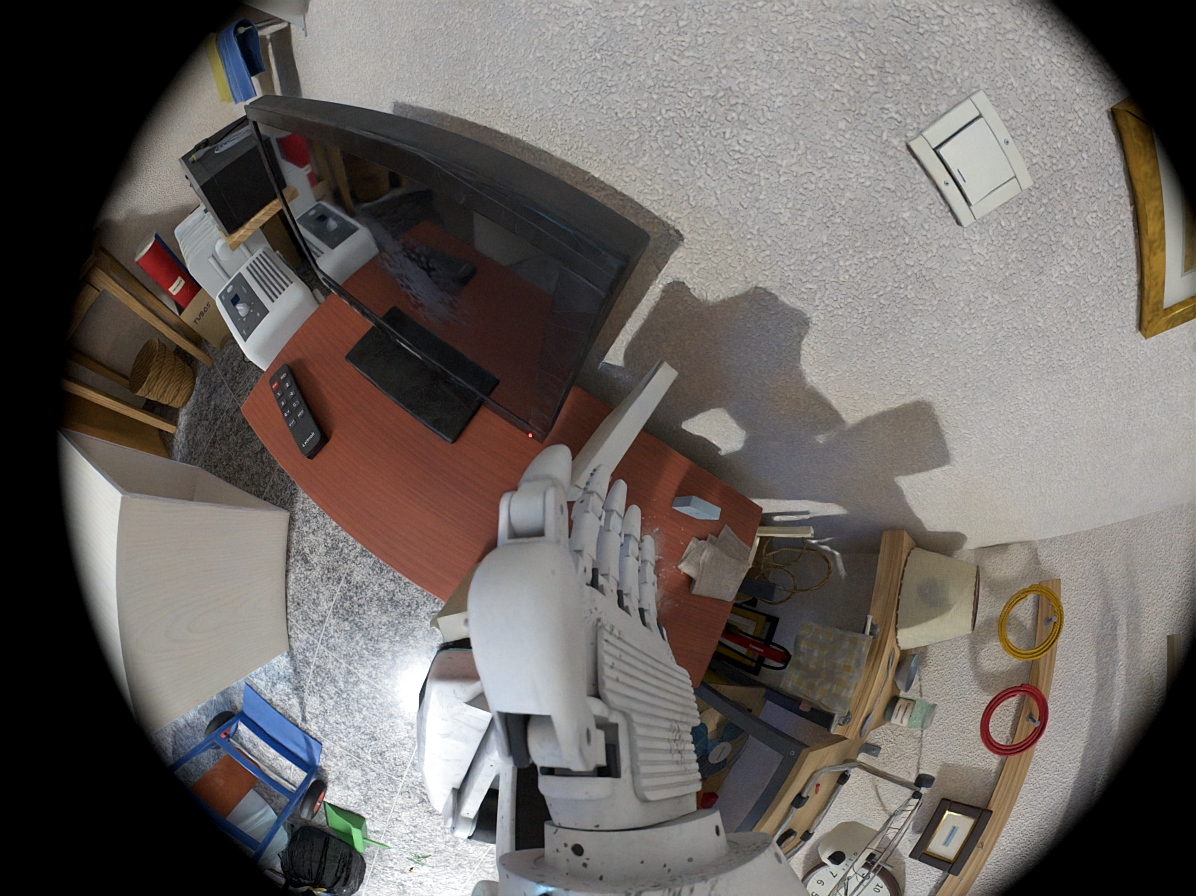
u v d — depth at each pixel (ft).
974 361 0.600
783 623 2.759
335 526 1.883
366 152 0.192
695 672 1.293
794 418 1.334
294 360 0.792
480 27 0.253
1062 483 0.510
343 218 0.351
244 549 0.838
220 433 1.106
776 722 1.888
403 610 2.004
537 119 0.583
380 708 1.392
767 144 0.488
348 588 1.763
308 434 0.755
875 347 0.818
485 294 0.431
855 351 0.877
